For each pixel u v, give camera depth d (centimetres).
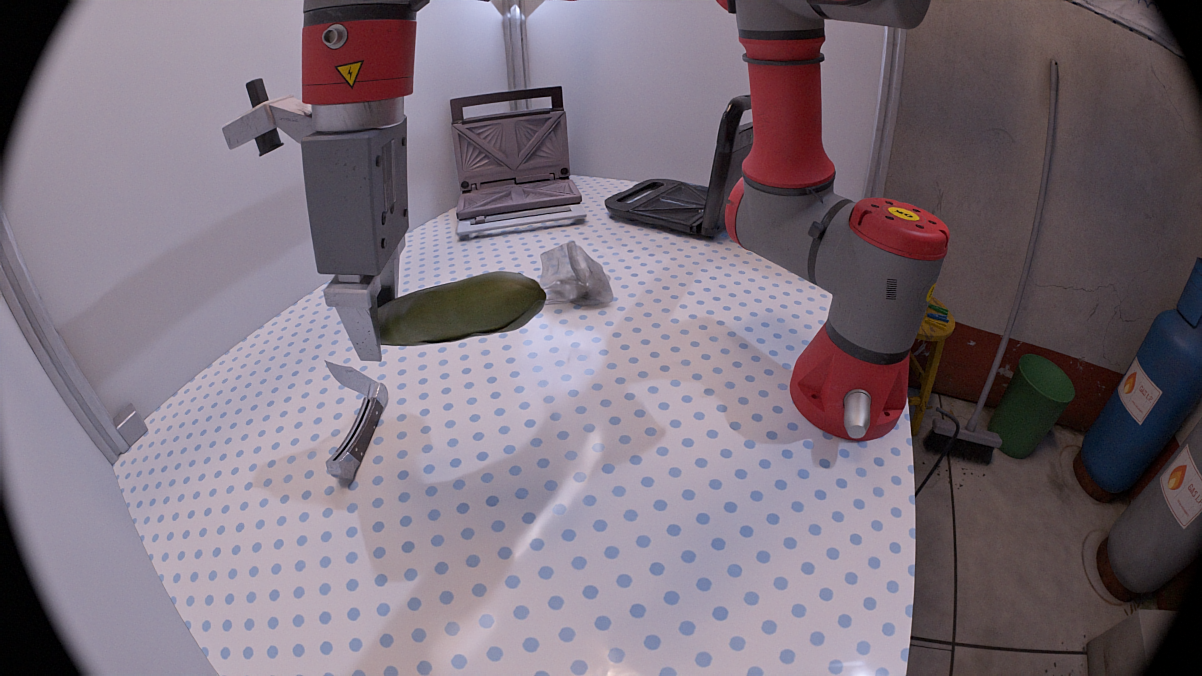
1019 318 115.2
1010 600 75.6
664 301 59.9
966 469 114.8
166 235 39.8
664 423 42.1
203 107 39.4
